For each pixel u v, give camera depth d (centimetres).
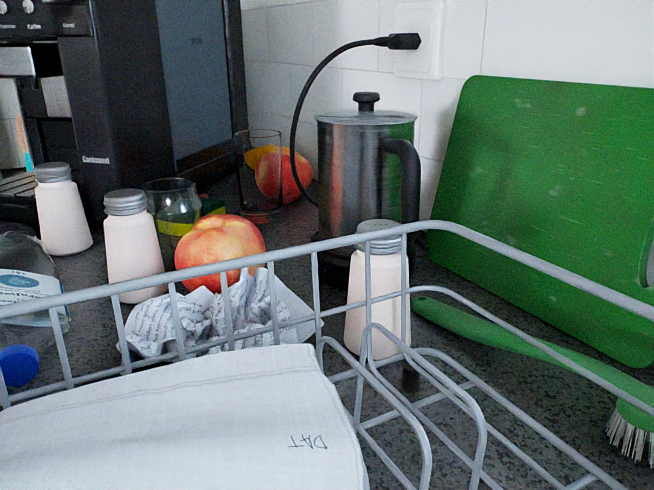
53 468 17.0
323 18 83.8
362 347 30.6
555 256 47.1
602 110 43.6
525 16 50.3
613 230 42.6
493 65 54.9
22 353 39.3
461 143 57.5
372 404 37.8
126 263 50.2
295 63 95.6
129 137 69.4
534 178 49.2
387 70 71.4
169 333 43.0
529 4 49.7
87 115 66.4
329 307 51.4
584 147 44.9
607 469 31.9
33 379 41.0
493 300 52.4
